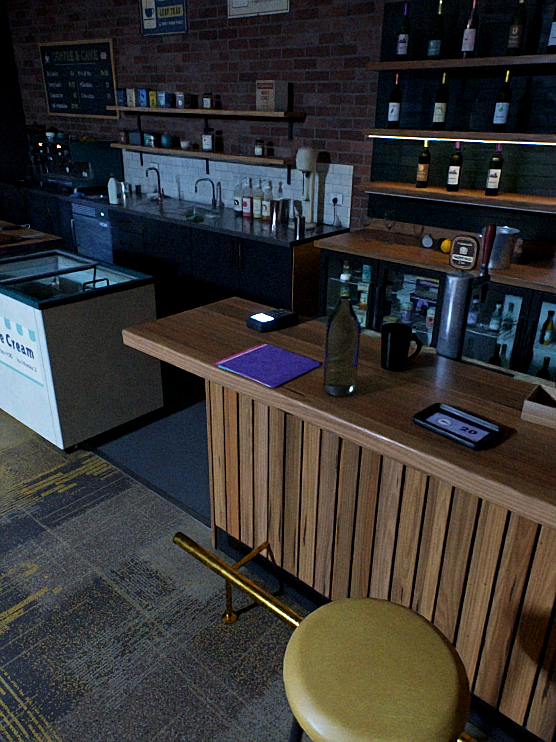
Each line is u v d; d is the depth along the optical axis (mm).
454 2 3439
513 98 3381
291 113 4221
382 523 1784
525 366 3196
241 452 2151
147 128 5560
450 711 1022
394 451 1246
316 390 1453
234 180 4998
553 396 1380
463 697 1055
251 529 2258
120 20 5347
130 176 5926
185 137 5253
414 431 1277
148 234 4940
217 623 2132
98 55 5651
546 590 1480
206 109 4689
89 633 2088
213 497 2371
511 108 3403
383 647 1127
